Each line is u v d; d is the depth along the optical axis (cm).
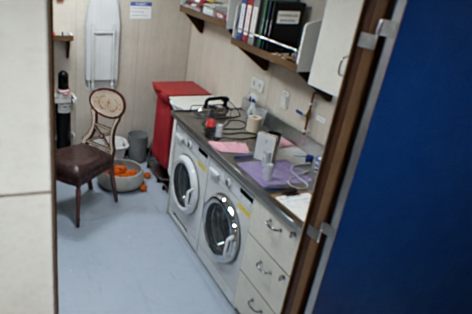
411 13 146.9
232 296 295.0
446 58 157.0
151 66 462.6
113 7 421.9
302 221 220.9
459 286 214.2
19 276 96.5
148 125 491.1
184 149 350.7
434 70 158.2
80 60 438.6
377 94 158.3
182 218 365.4
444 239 197.6
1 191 86.7
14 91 79.1
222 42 398.9
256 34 293.1
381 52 162.8
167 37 454.1
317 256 199.3
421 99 162.5
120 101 371.8
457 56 157.5
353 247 188.9
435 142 172.6
